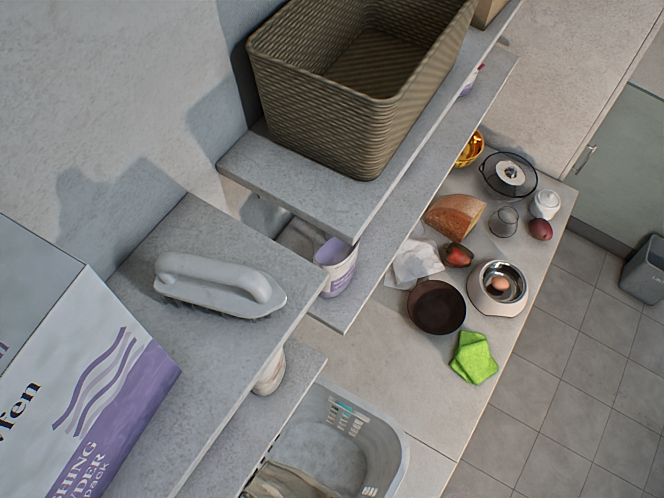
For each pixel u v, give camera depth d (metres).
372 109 0.548
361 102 0.548
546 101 1.508
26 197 0.435
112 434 0.453
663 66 1.717
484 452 2.108
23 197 0.432
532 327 2.411
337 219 0.663
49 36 0.372
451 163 1.179
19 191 0.424
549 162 1.689
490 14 0.859
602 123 2.082
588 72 1.345
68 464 0.395
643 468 2.052
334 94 0.561
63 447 0.377
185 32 0.515
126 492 0.487
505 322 1.444
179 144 0.611
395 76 0.801
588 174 2.342
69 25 0.383
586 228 2.614
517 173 1.614
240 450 0.846
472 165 1.743
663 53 1.679
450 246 1.508
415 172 1.163
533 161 1.729
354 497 1.195
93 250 0.562
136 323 0.413
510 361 2.322
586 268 2.585
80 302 0.328
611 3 1.153
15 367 0.288
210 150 0.681
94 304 0.345
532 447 2.116
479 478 2.051
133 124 0.519
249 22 0.606
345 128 0.604
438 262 1.533
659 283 2.298
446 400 1.327
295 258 0.632
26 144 0.407
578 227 2.645
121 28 0.435
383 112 0.551
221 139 0.692
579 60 1.334
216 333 0.580
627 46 1.214
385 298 1.479
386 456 1.117
